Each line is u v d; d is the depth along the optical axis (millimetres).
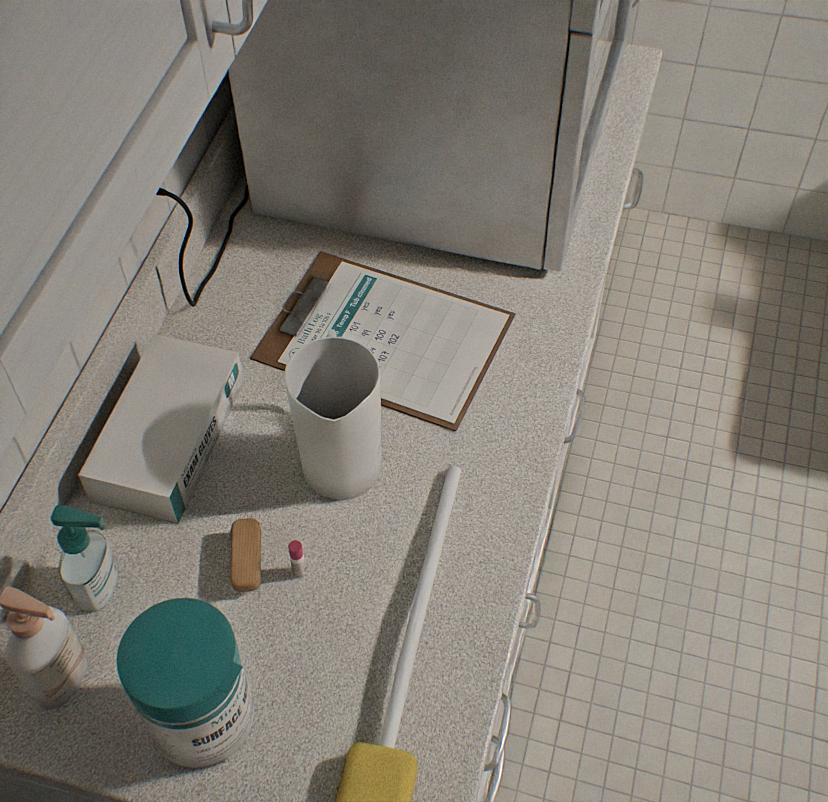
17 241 748
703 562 2439
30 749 1330
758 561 2438
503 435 1568
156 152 902
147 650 1203
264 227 1812
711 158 2868
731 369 2737
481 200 1646
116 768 1314
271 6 1488
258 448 1565
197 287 1741
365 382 1461
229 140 1801
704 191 2953
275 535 1485
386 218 1729
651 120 2830
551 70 1442
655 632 2348
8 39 694
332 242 1790
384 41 1480
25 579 1457
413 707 1346
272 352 1658
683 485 2552
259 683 1368
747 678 2288
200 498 1521
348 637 1399
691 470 2574
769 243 2972
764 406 2672
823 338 2785
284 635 1403
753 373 2729
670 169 2929
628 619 2366
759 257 2945
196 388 1546
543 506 1501
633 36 2666
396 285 1726
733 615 2367
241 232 1807
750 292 2877
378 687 1361
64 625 1298
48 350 803
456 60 1471
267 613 1421
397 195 1685
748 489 2542
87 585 1373
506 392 1611
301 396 1465
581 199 1795
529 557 1457
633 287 2897
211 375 1558
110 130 837
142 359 1577
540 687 2285
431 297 1710
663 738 2221
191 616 1224
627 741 2219
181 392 1543
